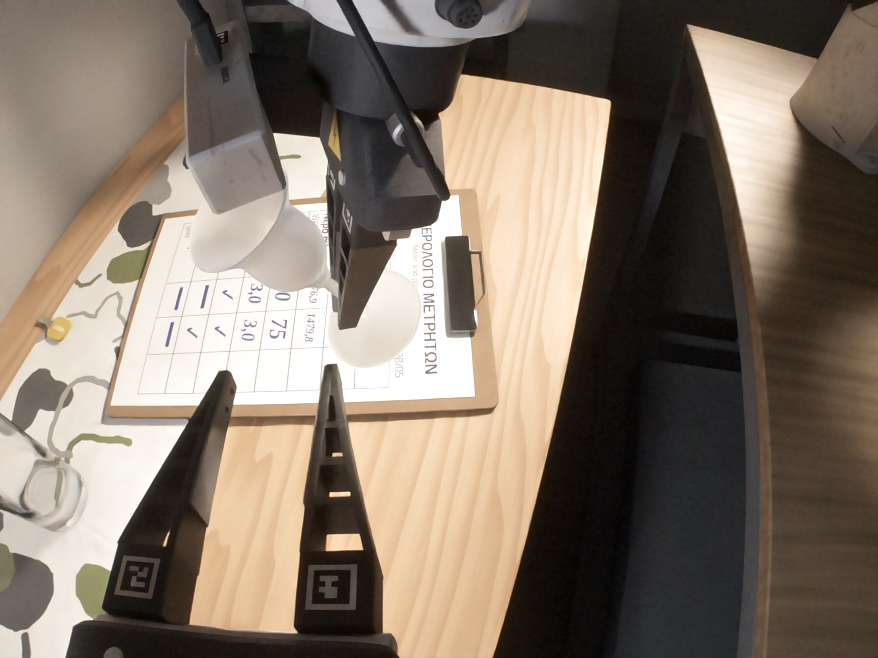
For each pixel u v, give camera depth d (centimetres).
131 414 41.1
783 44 147.9
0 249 46.2
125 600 13.0
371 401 41.5
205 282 48.0
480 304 46.0
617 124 195.4
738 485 96.3
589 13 121.7
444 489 38.1
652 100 187.3
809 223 46.0
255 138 15.0
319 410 18.7
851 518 30.9
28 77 43.7
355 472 16.6
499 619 33.1
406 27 14.1
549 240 50.0
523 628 107.0
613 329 128.6
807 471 33.1
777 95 58.4
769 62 63.3
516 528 36.4
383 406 41.2
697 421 104.2
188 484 16.3
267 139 15.3
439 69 17.3
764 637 27.5
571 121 59.8
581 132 58.7
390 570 35.1
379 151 18.5
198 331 45.2
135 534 15.0
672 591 86.6
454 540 36.1
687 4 150.8
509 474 38.5
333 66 17.0
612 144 188.7
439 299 46.3
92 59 50.8
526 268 48.3
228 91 16.3
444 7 13.3
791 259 43.5
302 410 41.2
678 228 166.0
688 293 152.2
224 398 19.7
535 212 52.0
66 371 44.0
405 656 31.9
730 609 83.4
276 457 39.7
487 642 32.3
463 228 50.6
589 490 109.7
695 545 90.8
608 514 105.2
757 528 33.5
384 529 36.7
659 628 83.2
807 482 32.7
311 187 54.9
